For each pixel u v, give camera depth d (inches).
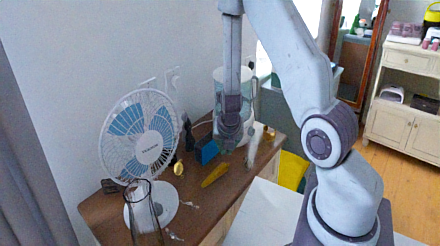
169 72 40.09
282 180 54.58
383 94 90.10
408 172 84.42
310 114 15.69
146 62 36.61
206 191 33.39
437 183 80.12
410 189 78.57
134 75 35.56
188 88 44.92
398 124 85.06
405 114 82.45
